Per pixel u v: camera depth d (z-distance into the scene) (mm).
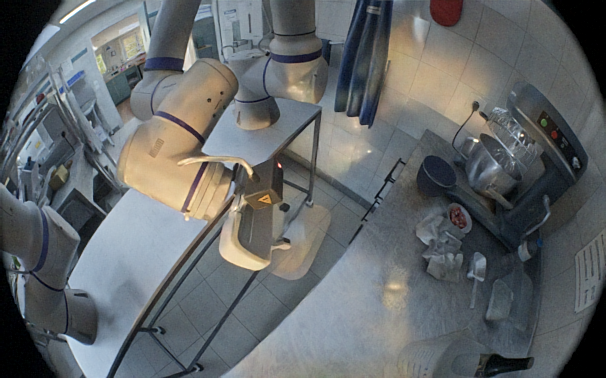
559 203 254
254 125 679
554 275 172
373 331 312
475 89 503
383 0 457
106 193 1227
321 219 1480
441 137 770
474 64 437
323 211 1524
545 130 182
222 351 852
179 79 209
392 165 1108
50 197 374
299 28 355
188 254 421
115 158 1853
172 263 378
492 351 211
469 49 410
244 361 264
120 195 1194
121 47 3652
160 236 415
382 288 369
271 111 684
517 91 235
